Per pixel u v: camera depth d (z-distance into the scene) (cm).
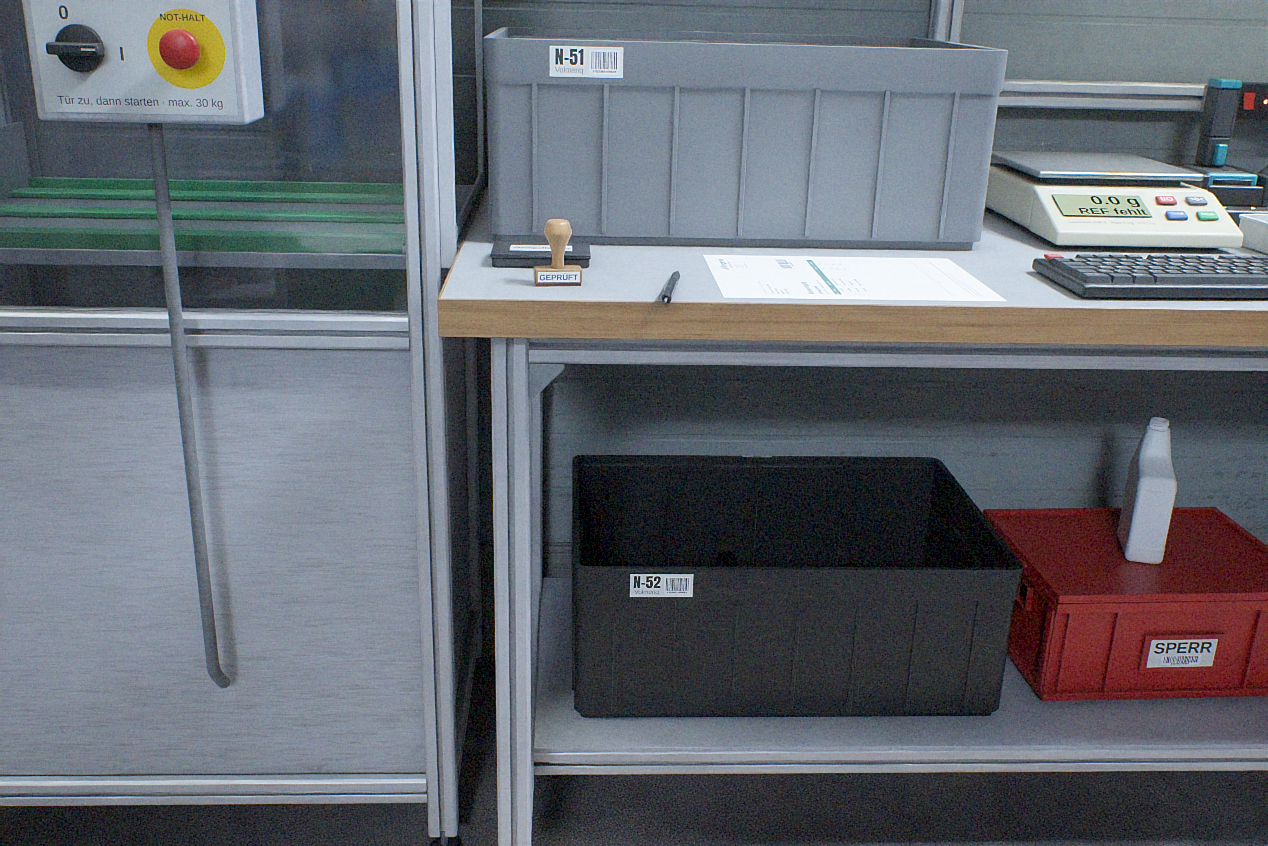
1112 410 208.1
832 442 207.9
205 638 150.8
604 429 205.2
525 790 144.8
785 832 177.9
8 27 178.8
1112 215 151.4
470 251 141.1
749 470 199.3
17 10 178.2
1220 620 172.4
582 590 160.6
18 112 183.0
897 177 144.7
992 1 183.9
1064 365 129.1
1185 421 209.5
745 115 141.1
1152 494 175.7
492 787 186.2
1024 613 181.9
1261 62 188.9
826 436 207.6
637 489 199.6
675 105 140.3
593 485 199.0
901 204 145.9
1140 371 205.9
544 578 208.3
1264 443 211.8
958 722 169.9
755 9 182.9
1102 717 172.0
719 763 164.9
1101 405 207.7
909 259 142.9
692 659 165.4
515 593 135.7
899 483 201.4
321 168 187.8
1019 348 129.5
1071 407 207.6
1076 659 172.8
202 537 146.2
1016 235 159.4
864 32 184.7
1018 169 169.7
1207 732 169.1
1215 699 177.2
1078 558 181.0
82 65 123.4
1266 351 130.9
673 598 161.5
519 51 137.4
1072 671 173.4
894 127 142.7
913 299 124.0
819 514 202.7
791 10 183.2
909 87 140.8
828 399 205.1
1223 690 175.6
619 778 189.1
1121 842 177.6
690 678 166.4
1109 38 186.6
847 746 163.8
